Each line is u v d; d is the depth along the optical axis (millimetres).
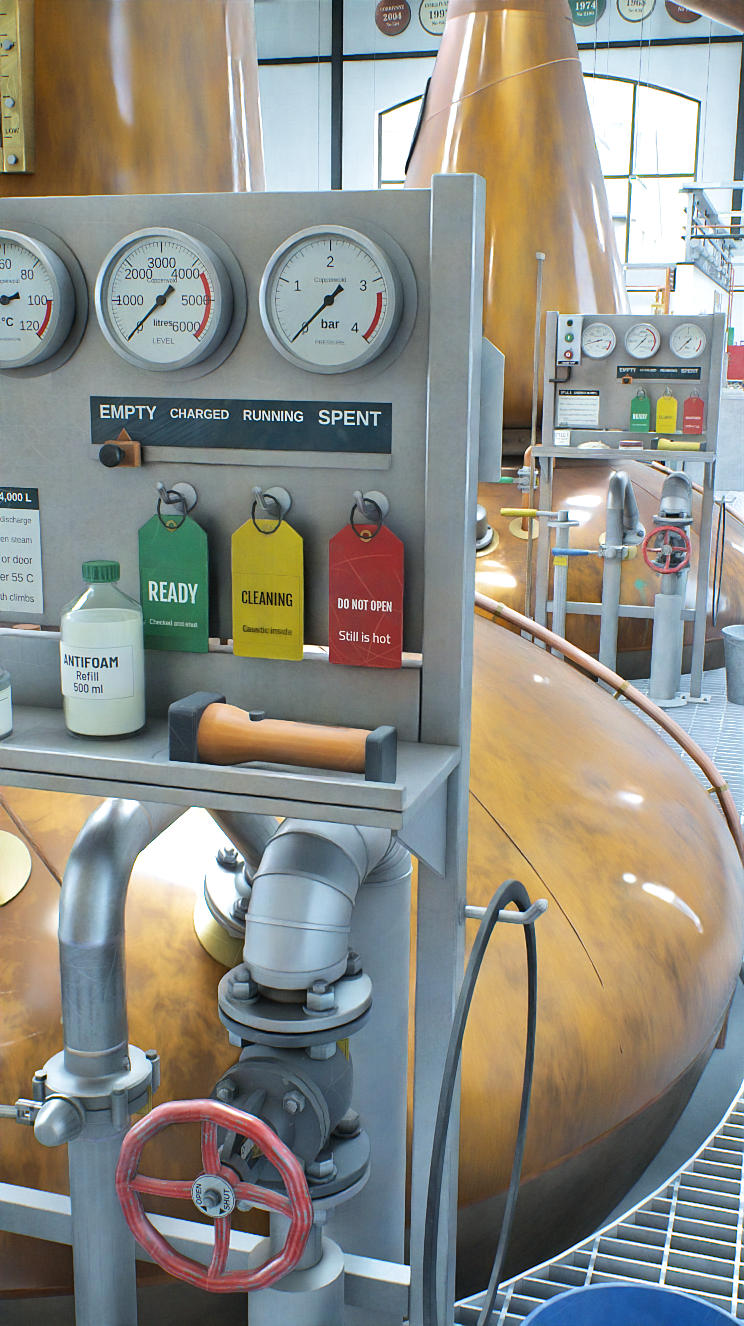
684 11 23207
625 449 4900
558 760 2414
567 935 2091
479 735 2354
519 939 2038
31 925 1844
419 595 1265
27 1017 1767
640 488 6050
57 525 1358
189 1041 1782
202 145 2464
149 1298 1770
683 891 2349
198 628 1307
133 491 1327
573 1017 2023
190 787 1133
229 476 1295
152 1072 1389
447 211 1172
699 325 4939
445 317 1191
